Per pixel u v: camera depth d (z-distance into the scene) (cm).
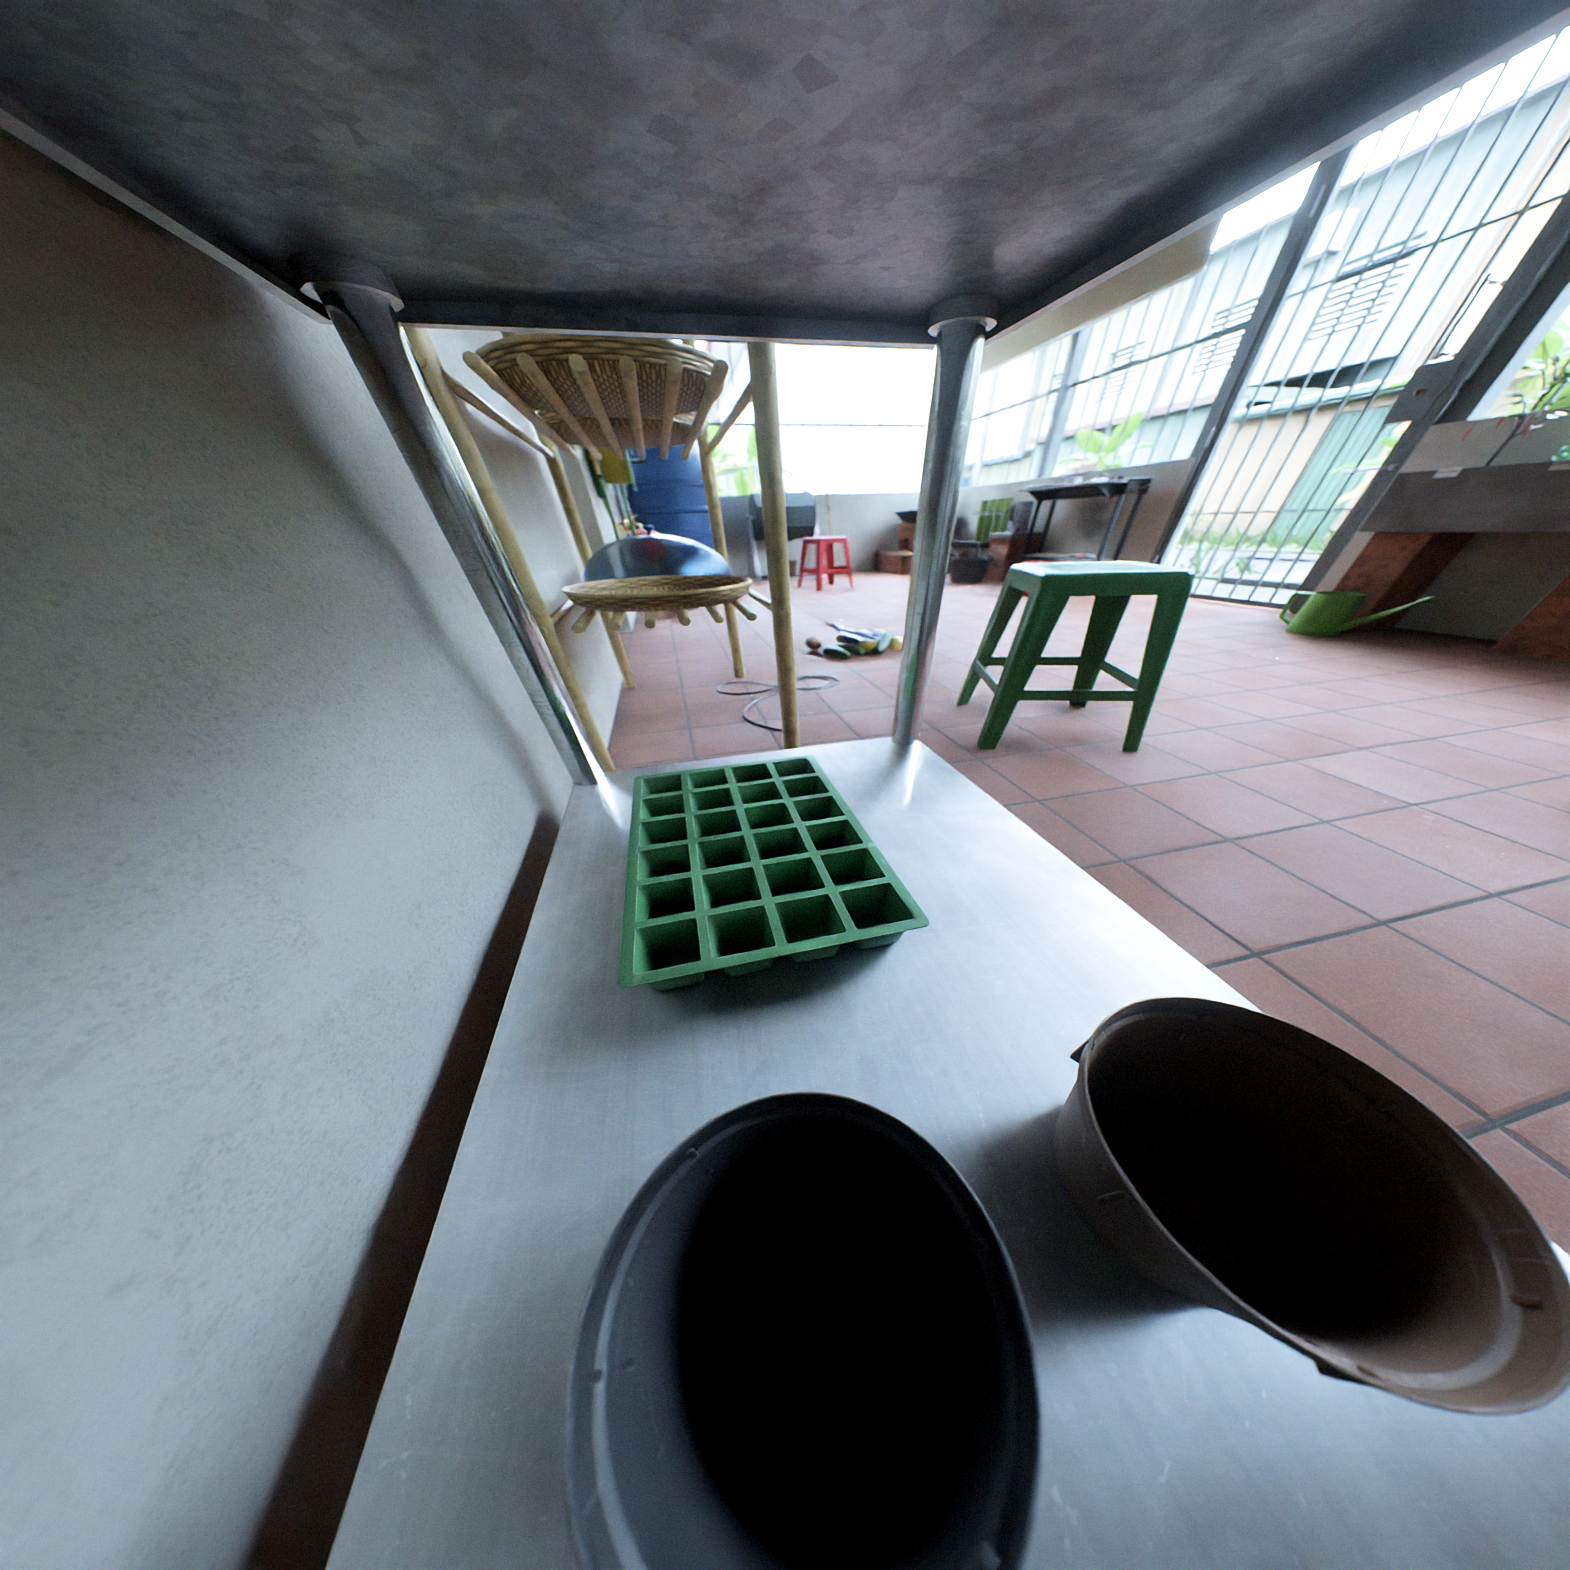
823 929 39.5
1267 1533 15.7
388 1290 25.3
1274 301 217.2
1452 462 179.6
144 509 22.4
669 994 34.5
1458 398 177.1
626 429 90.9
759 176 24.6
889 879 38.8
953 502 49.6
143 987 18.2
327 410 38.0
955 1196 17.0
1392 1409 17.8
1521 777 89.8
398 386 35.0
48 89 18.7
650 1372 15.5
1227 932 58.8
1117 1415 17.8
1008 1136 26.0
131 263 24.7
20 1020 15.1
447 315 37.1
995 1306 14.7
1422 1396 12.3
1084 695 97.5
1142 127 22.3
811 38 17.7
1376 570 187.9
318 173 23.5
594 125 21.2
